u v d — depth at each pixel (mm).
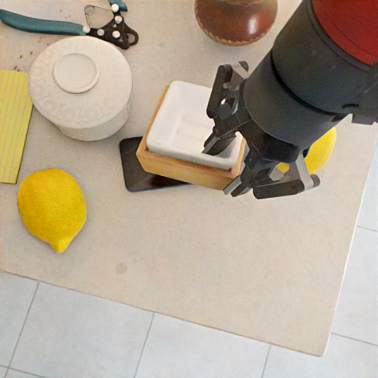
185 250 639
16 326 1325
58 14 695
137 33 685
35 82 580
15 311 1332
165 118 531
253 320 625
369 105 336
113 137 664
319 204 655
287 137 390
